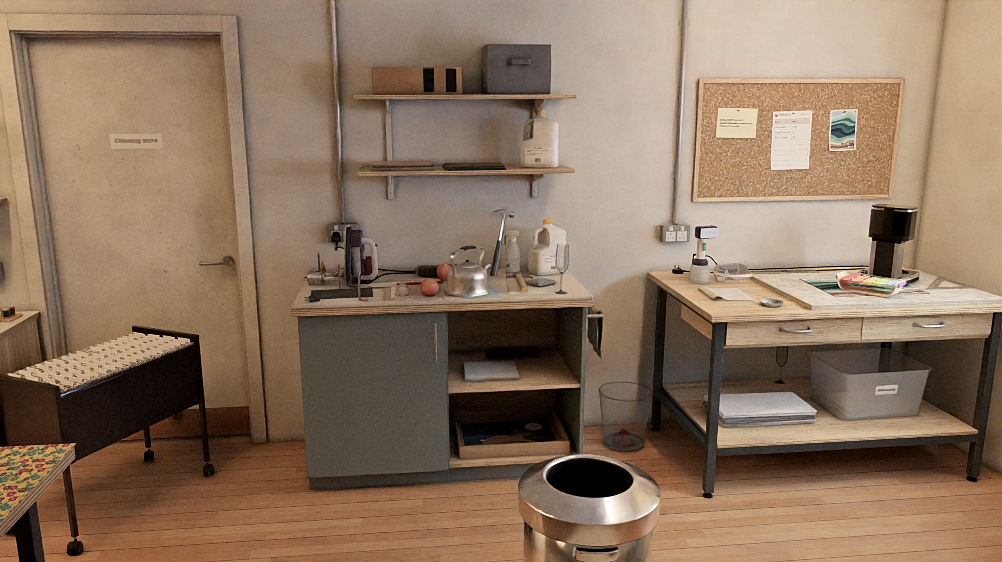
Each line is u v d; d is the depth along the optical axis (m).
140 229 3.764
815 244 4.082
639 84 3.792
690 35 3.768
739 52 3.814
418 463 3.433
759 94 3.859
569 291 3.398
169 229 3.780
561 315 3.857
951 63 3.854
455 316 3.895
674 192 3.932
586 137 3.819
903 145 4.017
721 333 3.224
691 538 3.077
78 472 3.650
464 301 3.268
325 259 3.803
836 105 3.917
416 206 3.797
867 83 3.910
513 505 3.335
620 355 4.093
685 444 3.927
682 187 3.931
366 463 3.405
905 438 3.437
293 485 3.517
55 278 3.739
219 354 3.943
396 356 3.314
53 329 3.729
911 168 4.050
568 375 3.581
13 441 3.046
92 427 3.010
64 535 3.114
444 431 3.414
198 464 3.727
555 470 2.354
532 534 2.200
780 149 3.933
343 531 3.136
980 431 3.474
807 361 4.227
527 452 3.559
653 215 3.946
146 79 3.619
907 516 3.235
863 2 3.830
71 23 3.429
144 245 3.783
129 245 3.775
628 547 2.120
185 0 3.476
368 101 3.663
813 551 2.985
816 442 3.387
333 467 3.392
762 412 3.515
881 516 3.236
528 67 3.437
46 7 3.418
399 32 3.611
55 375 3.015
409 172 3.460
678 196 3.939
